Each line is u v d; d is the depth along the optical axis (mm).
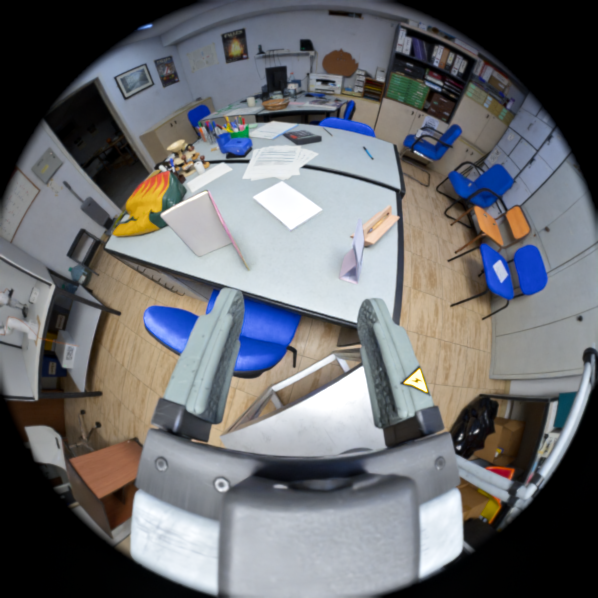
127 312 1222
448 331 1135
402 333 78
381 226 504
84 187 941
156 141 1462
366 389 361
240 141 654
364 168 663
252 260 508
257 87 1580
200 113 1365
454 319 1164
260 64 1165
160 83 934
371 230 488
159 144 1522
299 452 316
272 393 875
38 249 555
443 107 933
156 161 1839
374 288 476
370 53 751
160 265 519
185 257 520
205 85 1452
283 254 512
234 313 94
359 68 1031
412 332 1148
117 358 1080
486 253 872
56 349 711
